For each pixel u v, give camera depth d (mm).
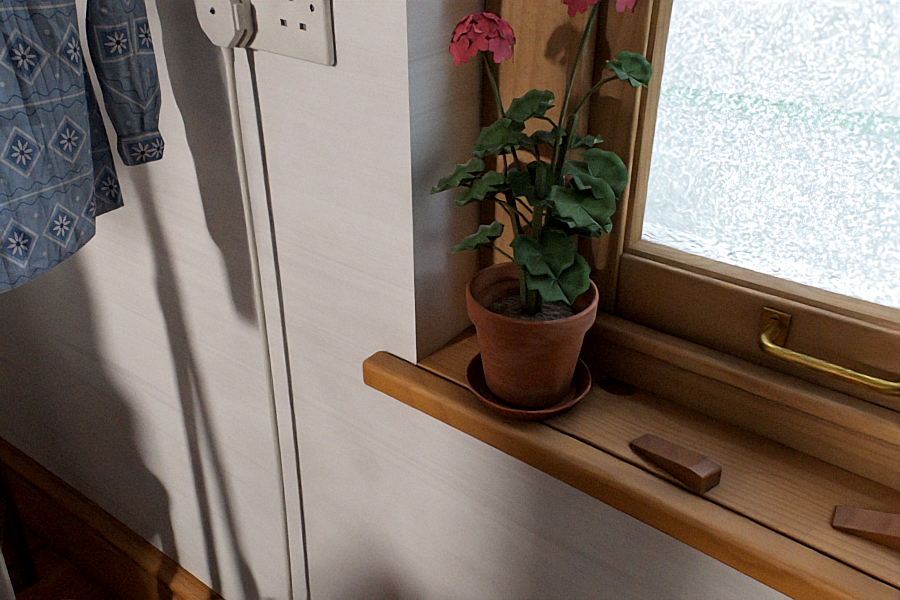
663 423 696
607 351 747
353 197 743
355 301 798
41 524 1558
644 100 662
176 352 1060
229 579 1214
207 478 1140
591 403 719
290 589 1048
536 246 650
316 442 937
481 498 792
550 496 731
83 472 1406
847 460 648
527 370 676
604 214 589
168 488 1228
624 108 667
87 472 1396
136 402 1186
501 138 613
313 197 778
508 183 664
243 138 809
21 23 690
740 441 677
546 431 686
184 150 878
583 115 675
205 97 821
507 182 635
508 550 796
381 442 859
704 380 697
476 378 739
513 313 696
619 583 718
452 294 791
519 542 781
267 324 908
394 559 926
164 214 951
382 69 664
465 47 588
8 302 1321
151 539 1337
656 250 711
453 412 723
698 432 686
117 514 1385
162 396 1130
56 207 744
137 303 1072
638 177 692
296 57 707
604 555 717
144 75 765
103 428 1290
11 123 696
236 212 863
